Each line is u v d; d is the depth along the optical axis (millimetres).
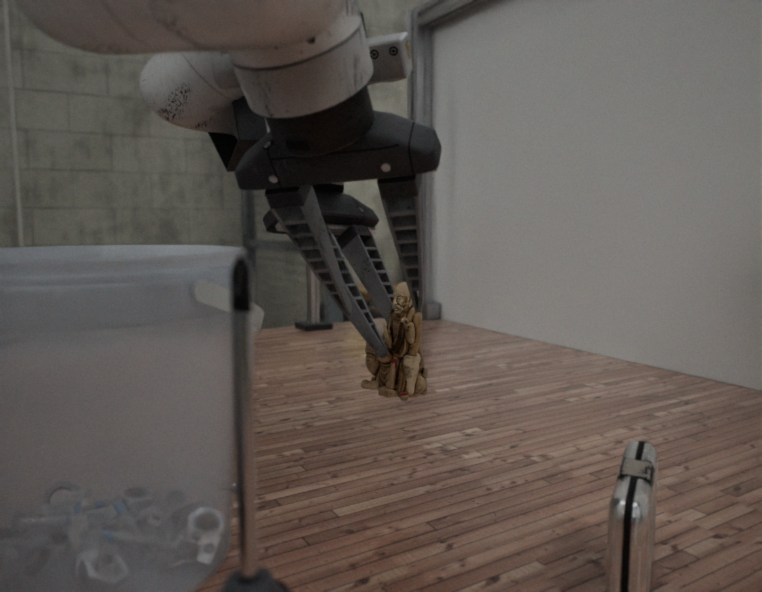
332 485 505
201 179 3644
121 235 3463
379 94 4154
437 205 1357
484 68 1198
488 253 1219
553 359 964
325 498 481
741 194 787
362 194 4163
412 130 367
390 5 4131
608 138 958
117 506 393
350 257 566
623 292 950
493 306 1215
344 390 791
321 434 627
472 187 1250
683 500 475
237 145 543
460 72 1262
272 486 504
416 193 384
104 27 235
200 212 3660
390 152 359
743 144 781
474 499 479
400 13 4172
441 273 1359
